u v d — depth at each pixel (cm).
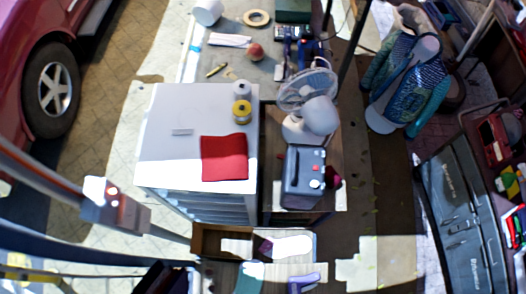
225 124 95.0
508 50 159.6
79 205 47.3
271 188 100.0
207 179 85.7
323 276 91.6
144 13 259.9
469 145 124.2
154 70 224.9
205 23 141.4
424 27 185.9
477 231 107.7
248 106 91.2
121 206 53.9
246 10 148.3
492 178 101.9
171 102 99.0
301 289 88.1
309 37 134.2
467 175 116.6
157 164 88.3
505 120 107.2
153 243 162.1
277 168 103.5
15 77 125.4
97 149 191.9
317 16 146.4
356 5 76.7
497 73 178.1
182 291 47.9
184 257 158.7
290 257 106.1
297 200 83.8
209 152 89.6
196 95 100.3
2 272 89.5
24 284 134.9
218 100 99.3
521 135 112.0
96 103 210.7
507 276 87.8
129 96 213.3
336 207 96.3
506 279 80.2
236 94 94.8
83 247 30.7
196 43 137.1
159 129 94.1
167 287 41.8
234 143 89.2
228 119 95.8
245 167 86.5
